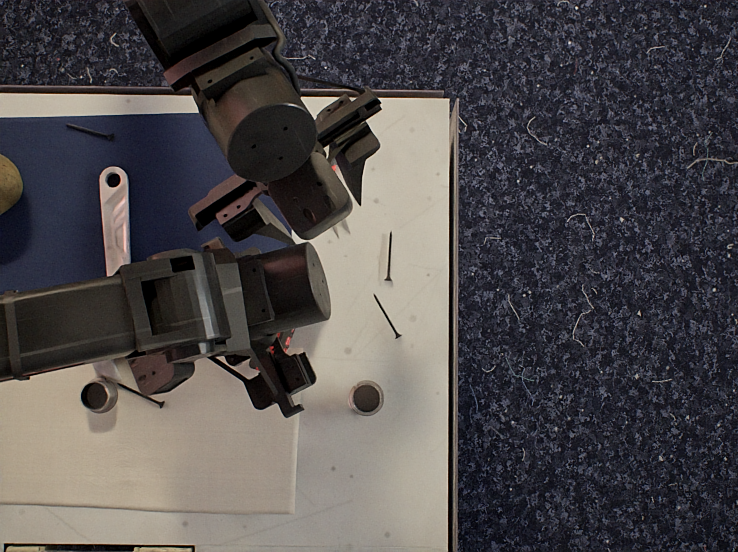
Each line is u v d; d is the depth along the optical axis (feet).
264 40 2.097
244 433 3.046
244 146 1.974
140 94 3.239
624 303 5.696
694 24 5.860
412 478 3.038
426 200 3.122
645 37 5.851
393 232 3.111
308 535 3.019
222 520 3.021
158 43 2.074
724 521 5.580
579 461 5.607
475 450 5.609
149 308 2.107
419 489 3.035
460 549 5.555
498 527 5.568
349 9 5.854
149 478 3.030
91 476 3.029
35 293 1.992
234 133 1.940
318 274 2.392
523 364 5.658
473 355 5.661
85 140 3.128
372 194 3.123
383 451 3.045
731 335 5.683
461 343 5.667
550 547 5.559
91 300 2.032
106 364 3.024
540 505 5.581
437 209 3.120
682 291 5.705
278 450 3.040
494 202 5.748
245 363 3.065
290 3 5.855
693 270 5.718
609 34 5.851
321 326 3.081
